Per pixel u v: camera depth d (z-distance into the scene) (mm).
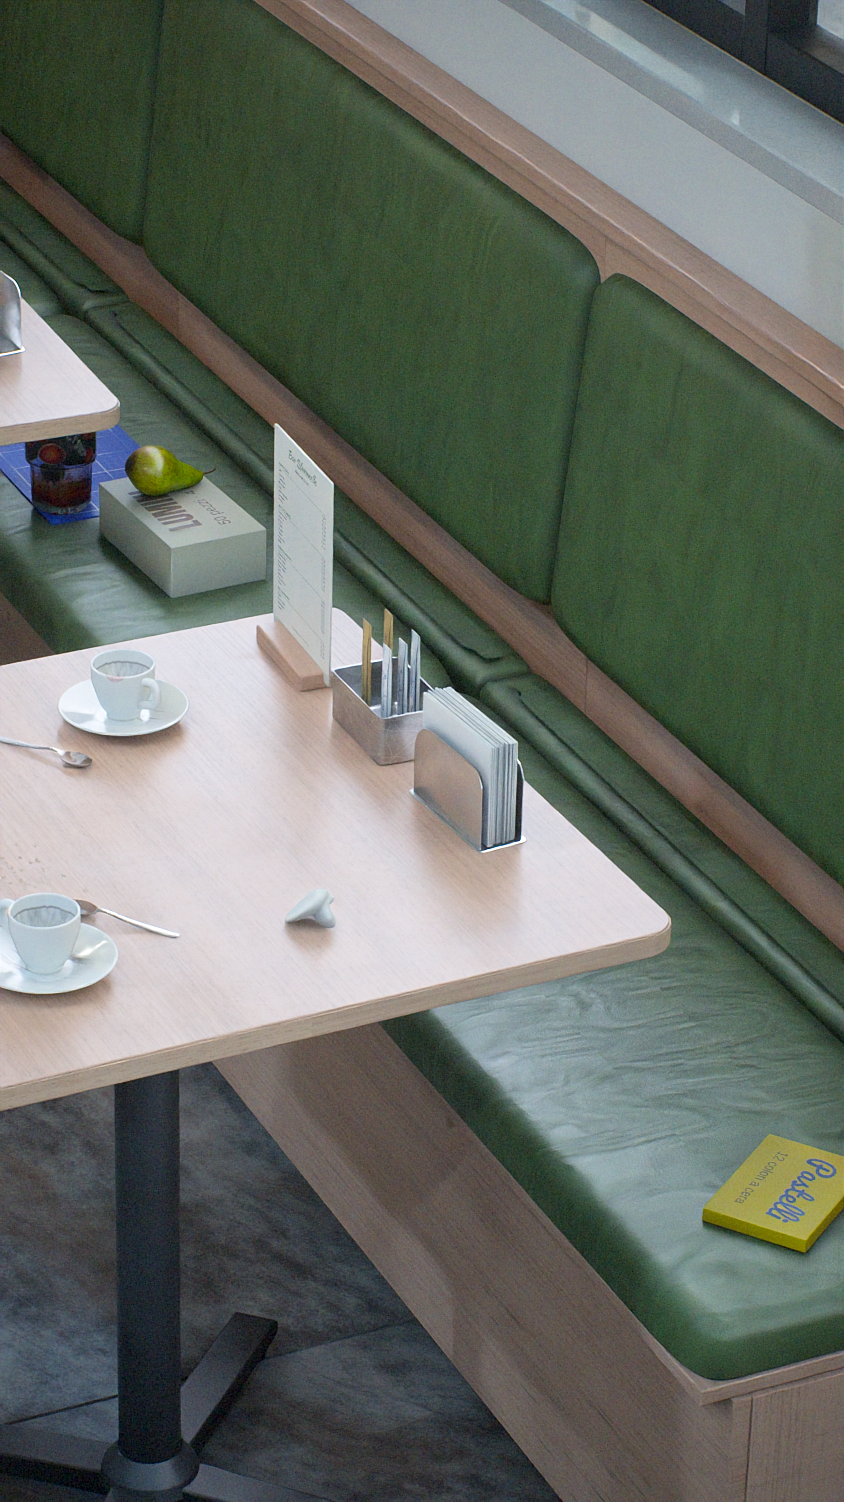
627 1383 3898
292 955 3625
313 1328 4431
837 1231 3789
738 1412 3707
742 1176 3838
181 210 5535
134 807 3852
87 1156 4709
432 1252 4274
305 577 4063
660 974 4177
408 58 4939
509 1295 4113
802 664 4237
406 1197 4311
